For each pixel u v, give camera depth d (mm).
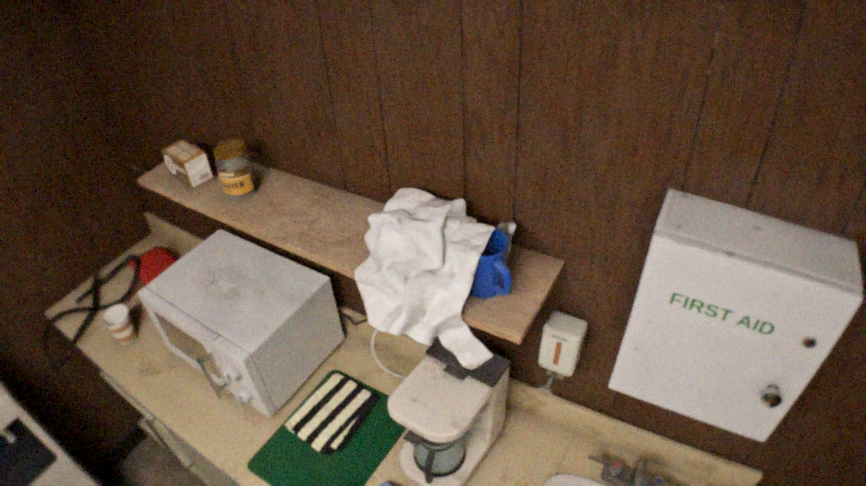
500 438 1219
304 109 1107
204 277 1361
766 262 624
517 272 941
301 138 1167
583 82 748
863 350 706
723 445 996
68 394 1783
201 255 1438
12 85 1343
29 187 1484
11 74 1330
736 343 695
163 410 1309
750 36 581
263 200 1176
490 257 834
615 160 791
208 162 1252
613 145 778
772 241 649
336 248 1024
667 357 782
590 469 1130
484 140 906
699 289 683
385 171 1081
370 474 1156
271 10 993
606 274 924
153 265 1700
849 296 558
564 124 805
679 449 1048
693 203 730
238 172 1138
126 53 1386
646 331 777
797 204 660
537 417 1259
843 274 585
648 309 752
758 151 655
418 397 1021
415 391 1033
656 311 745
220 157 1113
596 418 1139
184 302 1286
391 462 1183
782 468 938
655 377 820
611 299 949
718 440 996
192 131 1411
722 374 739
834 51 530
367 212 1115
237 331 1200
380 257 898
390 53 905
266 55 1075
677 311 724
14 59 1324
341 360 1442
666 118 707
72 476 1489
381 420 1277
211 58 1182
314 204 1151
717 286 664
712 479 1045
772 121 625
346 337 1510
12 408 1261
